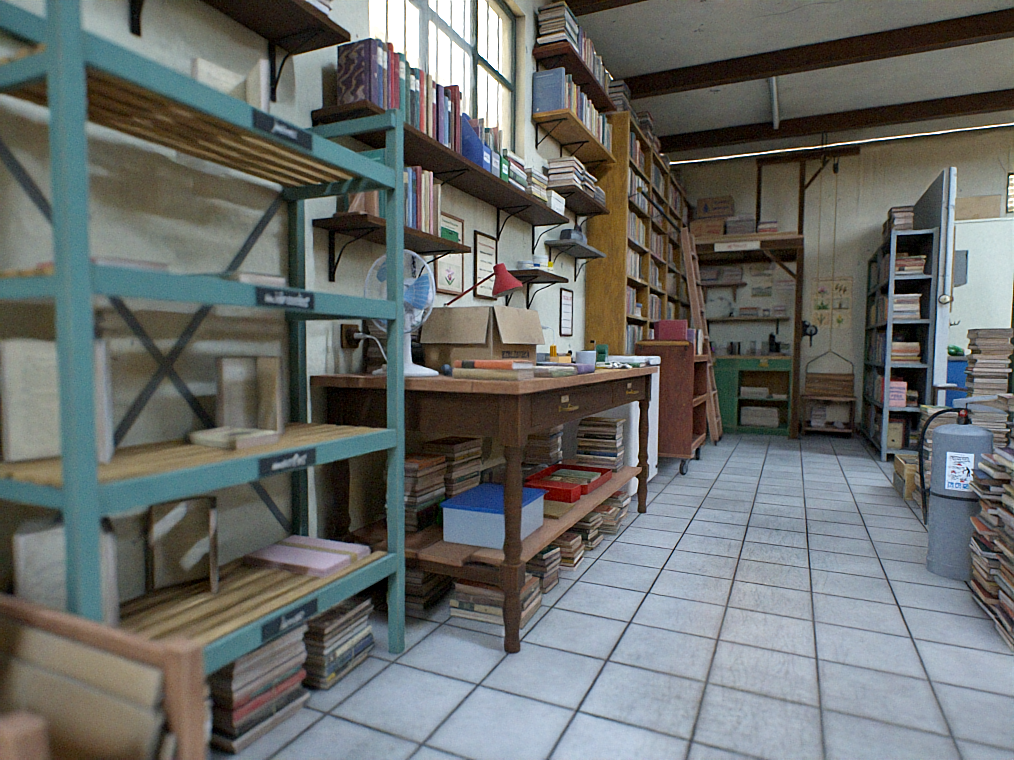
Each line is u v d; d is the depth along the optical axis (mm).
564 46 3555
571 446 3849
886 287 5866
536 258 3531
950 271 4899
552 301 4097
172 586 1566
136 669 851
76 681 889
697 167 7428
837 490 4094
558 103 3602
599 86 4091
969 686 1699
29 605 990
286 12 1692
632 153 4764
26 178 1282
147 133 1449
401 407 1824
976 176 6297
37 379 1266
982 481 2136
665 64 4935
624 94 4645
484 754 1399
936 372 4973
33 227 1300
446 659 1826
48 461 1278
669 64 4934
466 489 2526
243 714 1403
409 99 2167
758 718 1544
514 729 1492
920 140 6480
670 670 1772
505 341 2143
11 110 1257
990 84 5257
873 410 5967
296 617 1457
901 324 5831
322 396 2117
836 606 2227
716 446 5945
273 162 1649
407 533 2187
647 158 5267
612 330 4650
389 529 1839
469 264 3039
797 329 6418
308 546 1817
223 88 1626
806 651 1891
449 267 2844
